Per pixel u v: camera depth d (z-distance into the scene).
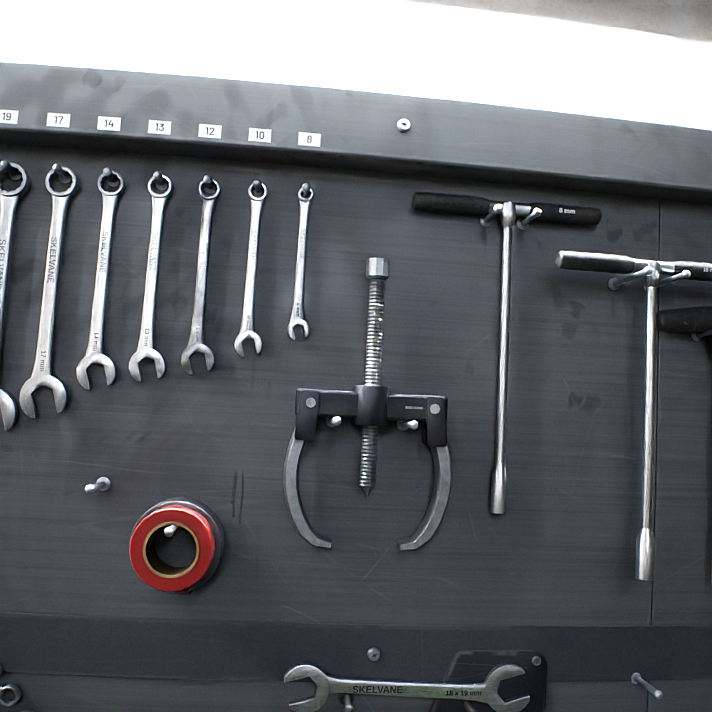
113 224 0.559
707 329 0.595
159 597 0.547
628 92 0.647
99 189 0.556
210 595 0.551
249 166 0.581
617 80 0.647
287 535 0.561
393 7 0.628
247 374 0.568
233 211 0.576
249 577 0.556
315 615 0.559
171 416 0.558
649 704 0.583
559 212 0.589
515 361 0.593
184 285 0.567
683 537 0.597
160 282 0.565
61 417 0.549
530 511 0.584
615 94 0.646
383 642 0.561
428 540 0.547
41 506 0.542
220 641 0.548
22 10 0.592
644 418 0.566
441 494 0.550
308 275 0.579
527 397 0.591
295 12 0.618
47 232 0.559
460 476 0.580
